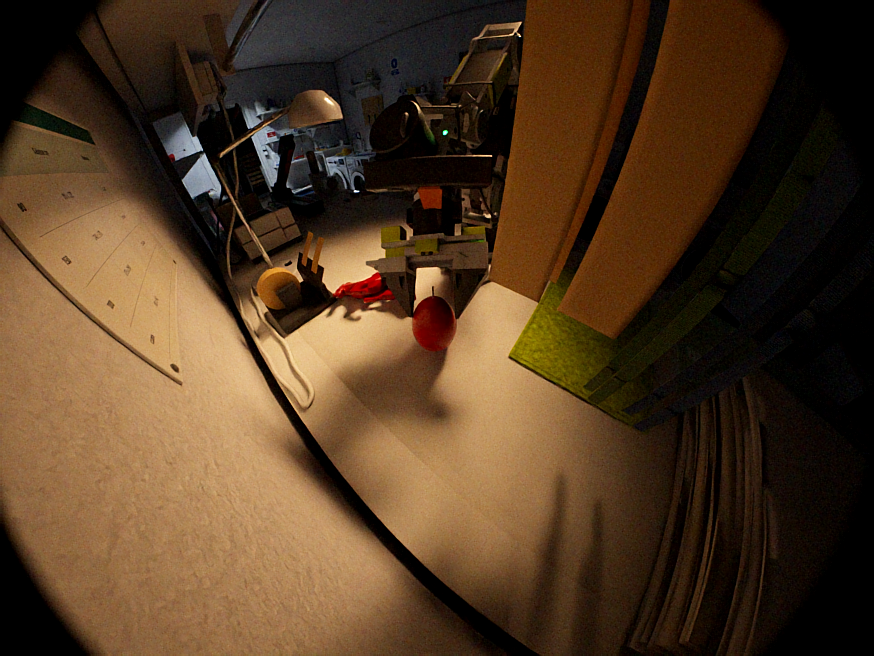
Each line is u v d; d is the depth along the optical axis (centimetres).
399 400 29.5
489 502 21.0
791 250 64.4
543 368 31.3
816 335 53.9
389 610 10.2
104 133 12.8
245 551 6.7
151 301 12.8
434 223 24.7
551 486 21.4
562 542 17.5
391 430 26.8
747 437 12.5
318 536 12.6
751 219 5.8
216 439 11.4
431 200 23.1
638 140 6.4
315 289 43.0
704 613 5.8
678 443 21.6
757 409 12.5
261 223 53.2
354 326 39.0
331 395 30.2
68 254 5.1
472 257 24.3
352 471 23.6
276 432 21.9
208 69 27.2
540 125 8.4
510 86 28.2
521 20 135.5
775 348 5.8
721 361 28.8
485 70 21.9
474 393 29.7
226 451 11.5
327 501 18.8
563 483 21.4
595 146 7.5
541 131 8.5
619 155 144.3
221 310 37.4
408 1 132.5
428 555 17.9
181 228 43.9
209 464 9.2
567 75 6.2
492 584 15.8
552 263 12.6
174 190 70.2
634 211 8.2
